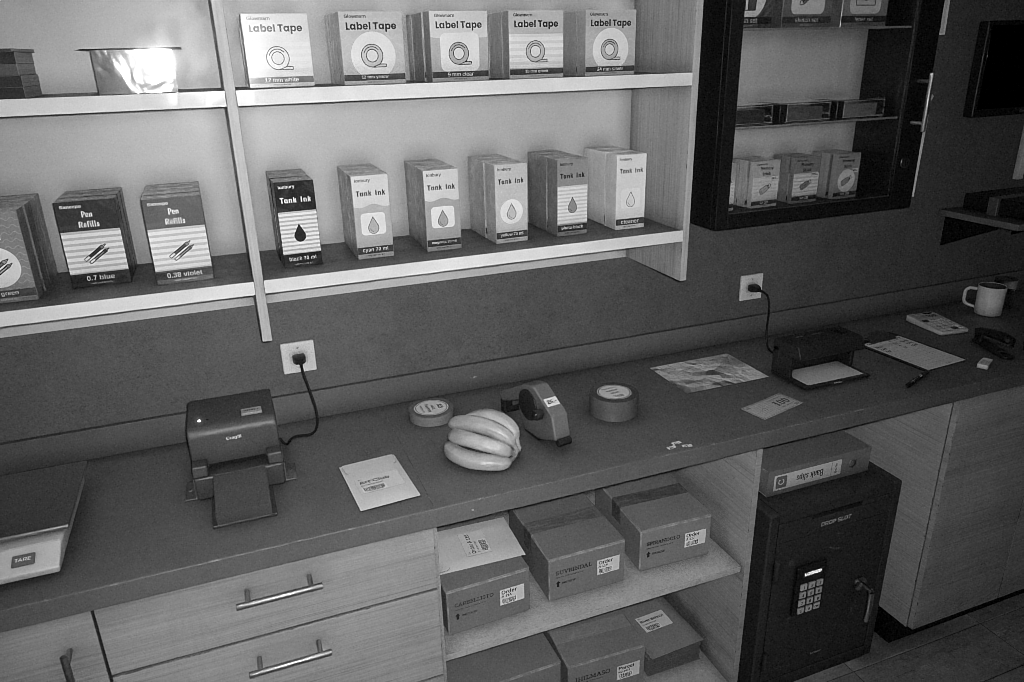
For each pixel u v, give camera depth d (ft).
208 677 4.532
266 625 4.560
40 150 4.663
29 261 4.291
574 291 6.445
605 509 6.550
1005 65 7.064
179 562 4.234
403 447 5.415
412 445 5.439
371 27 4.607
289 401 5.765
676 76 5.154
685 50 5.231
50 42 4.502
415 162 5.393
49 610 3.987
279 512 4.677
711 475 6.320
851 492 6.478
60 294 4.450
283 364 5.671
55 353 5.118
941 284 7.978
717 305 7.059
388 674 5.026
